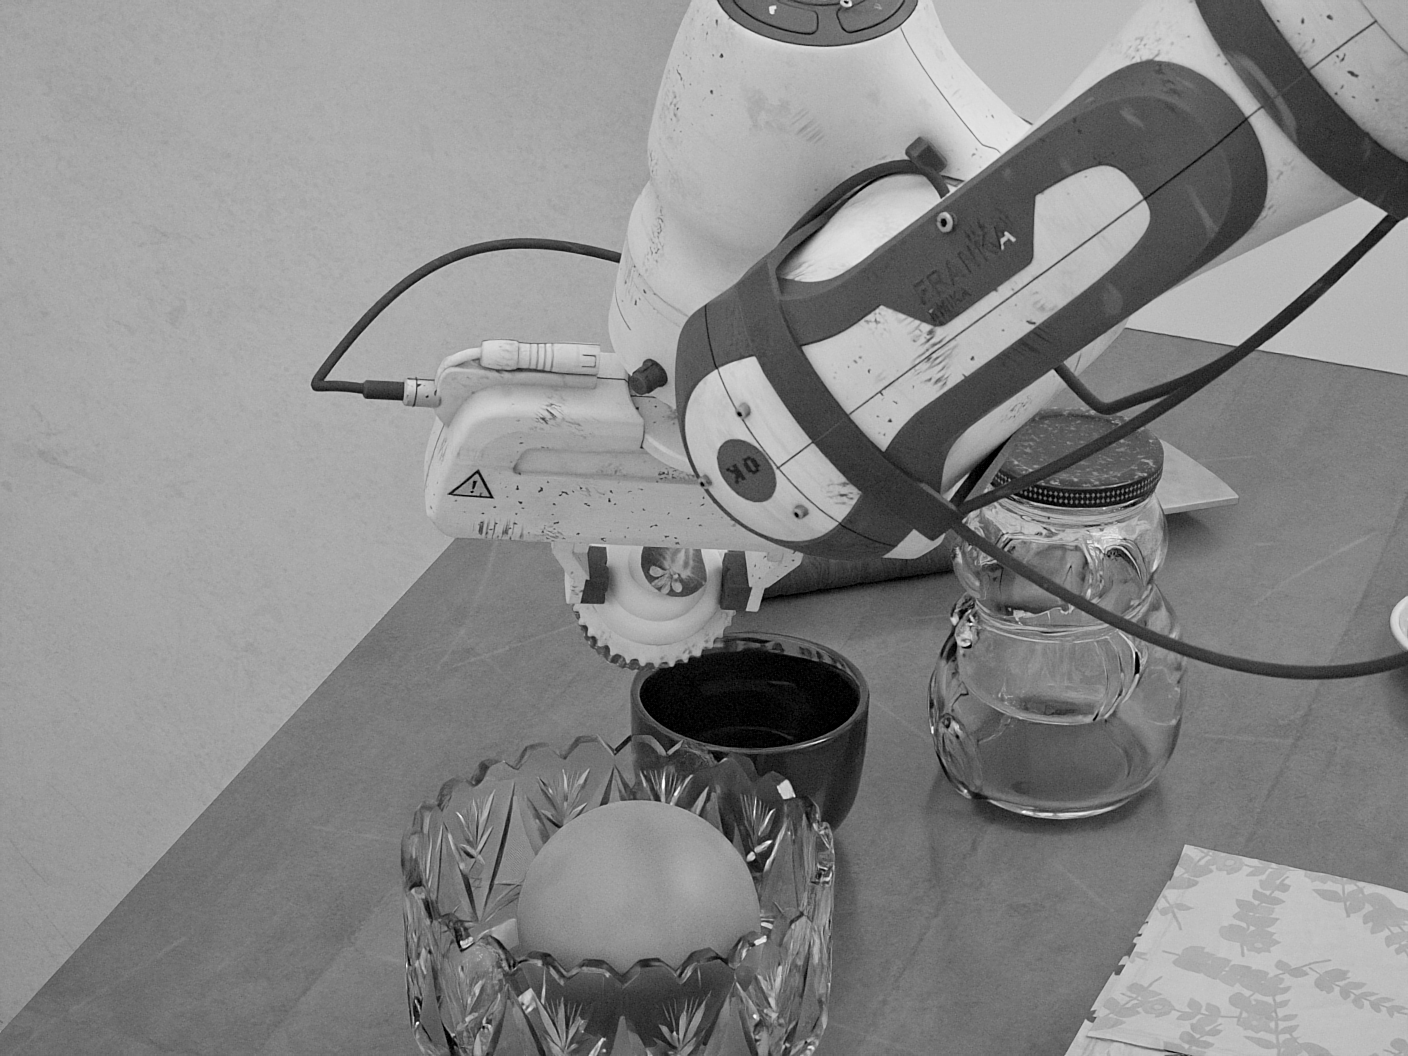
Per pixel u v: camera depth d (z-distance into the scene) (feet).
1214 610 6.539
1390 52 3.457
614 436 4.584
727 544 4.757
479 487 4.632
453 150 8.292
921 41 4.113
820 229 4.088
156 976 5.538
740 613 6.518
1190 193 3.559
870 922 5.684
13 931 9.814
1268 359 7.434
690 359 4.006
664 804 5.037
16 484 9.138
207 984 5.522
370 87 8.293
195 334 8.753
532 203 8.283
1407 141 3.541
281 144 8.439
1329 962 5.567
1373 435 7.143
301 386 8.715
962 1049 5.398
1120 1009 5.471
